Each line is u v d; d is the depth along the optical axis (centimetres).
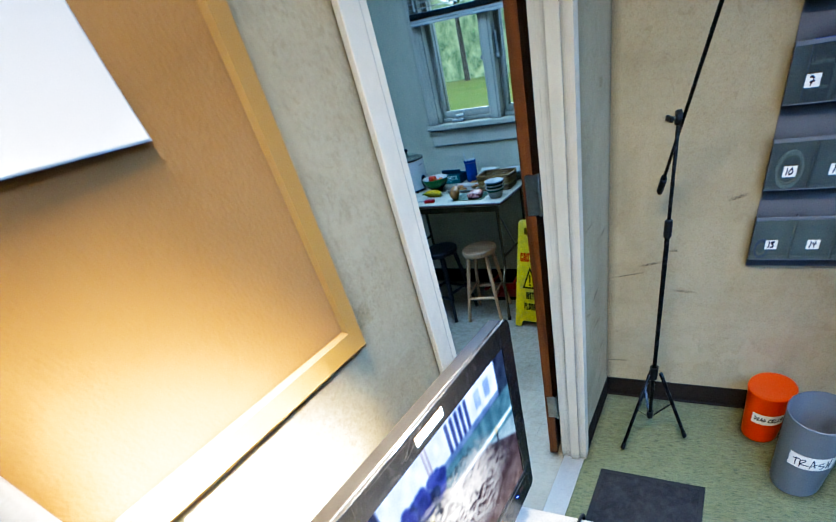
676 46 143.4
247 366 40.9
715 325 199.9
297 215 43.0
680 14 138.2
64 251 28.0
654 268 192.7
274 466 46.4
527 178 136.1
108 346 30.9
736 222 170.2
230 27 34.9
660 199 174.2
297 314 45.2
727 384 217.4
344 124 48.5
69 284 28.5
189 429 36.8
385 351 60.7
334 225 49.2
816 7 127.2
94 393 30.5
